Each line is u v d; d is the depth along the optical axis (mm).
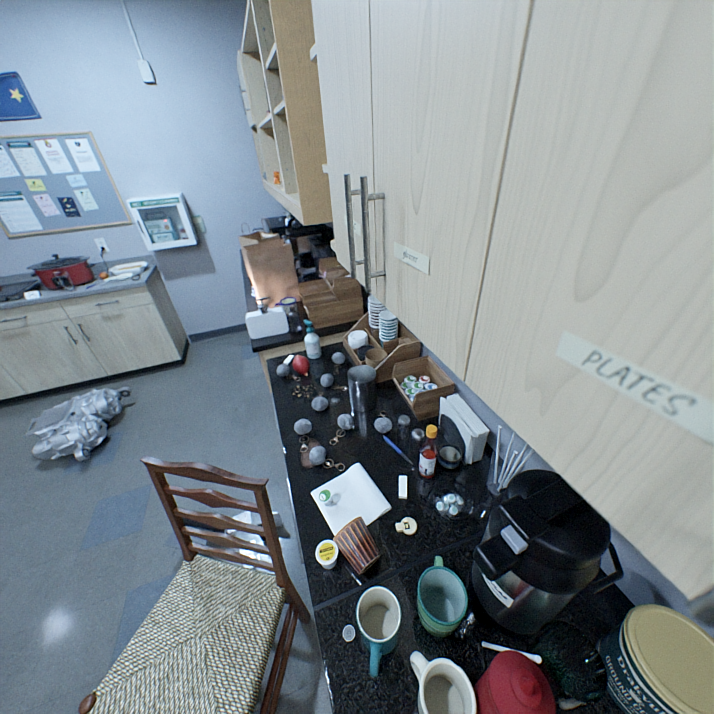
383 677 552
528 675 400
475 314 351
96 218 2572
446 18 285
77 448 2053
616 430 227
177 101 2378
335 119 620
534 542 419
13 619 1408
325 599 653
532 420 305
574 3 188
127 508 1825
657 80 161
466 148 301
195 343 3392
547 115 219
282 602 1033
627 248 192
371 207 555
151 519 1759
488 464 895
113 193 2526
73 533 1721
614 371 217
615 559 500
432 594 645
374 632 598
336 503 825
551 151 223
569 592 438
